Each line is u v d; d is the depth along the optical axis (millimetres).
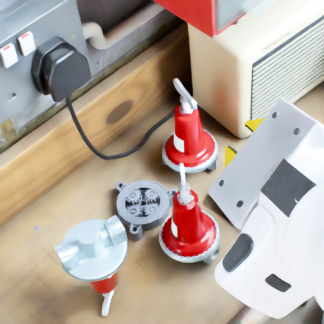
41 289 726
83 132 733
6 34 609
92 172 814
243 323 653
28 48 623
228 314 691
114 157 797
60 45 641
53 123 752
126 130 844
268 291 494
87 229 612
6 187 742
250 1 622
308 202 440
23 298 721
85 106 764
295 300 502
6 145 740
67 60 633
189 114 726
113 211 778
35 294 723
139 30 791
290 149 522
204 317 692
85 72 660
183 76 867
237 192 549
